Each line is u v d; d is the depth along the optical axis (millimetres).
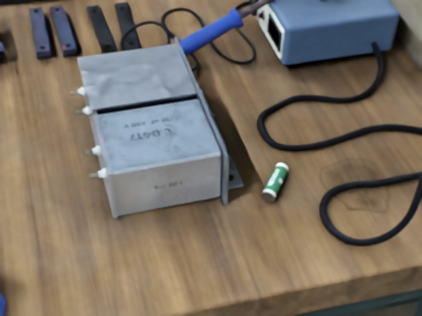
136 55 879
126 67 862
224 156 756
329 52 964
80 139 867
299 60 959
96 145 852
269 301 720
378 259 749
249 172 835
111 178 739
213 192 793
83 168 832
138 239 759
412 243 766
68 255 741
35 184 812
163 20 1047
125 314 693
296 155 857
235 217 784
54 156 844
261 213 790
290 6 958
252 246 756
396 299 837
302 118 906
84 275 724
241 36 1031
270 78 963
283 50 948
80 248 748
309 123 900
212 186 787
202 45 966
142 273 727
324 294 737
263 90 944
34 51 990
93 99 819
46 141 862
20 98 918
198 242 758
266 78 963
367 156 860
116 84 838
